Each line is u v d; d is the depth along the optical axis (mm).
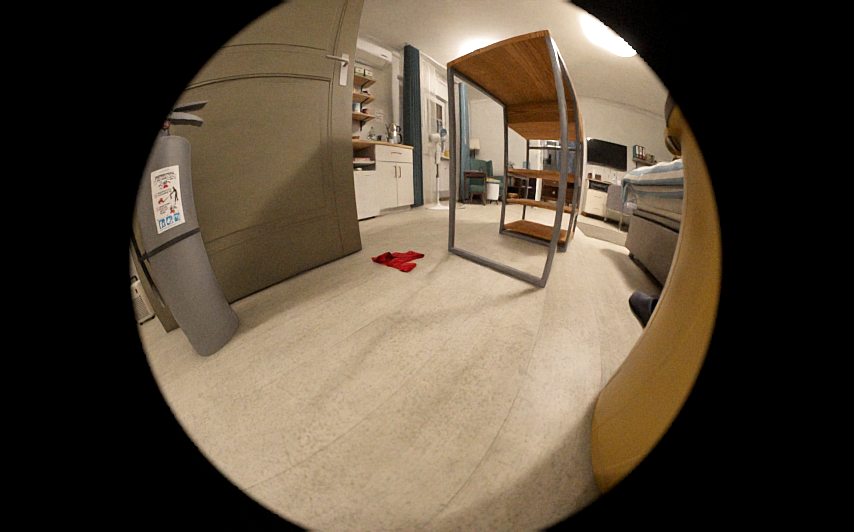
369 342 380
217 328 256
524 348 341
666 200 322
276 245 575
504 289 572
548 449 131
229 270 421
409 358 342
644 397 60
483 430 192
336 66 453
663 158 1023
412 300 536
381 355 347
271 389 218
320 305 499
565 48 770
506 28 821
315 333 389
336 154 669
